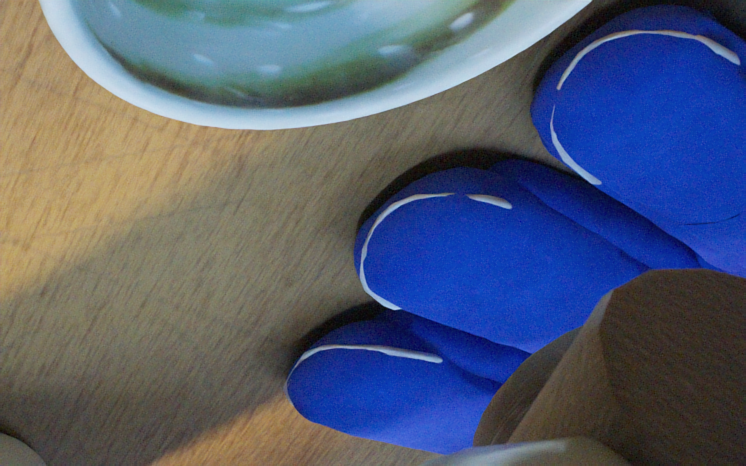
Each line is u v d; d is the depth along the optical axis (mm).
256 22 273
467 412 399
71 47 245
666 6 318
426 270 343
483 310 360
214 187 328
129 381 376
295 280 365
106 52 250
